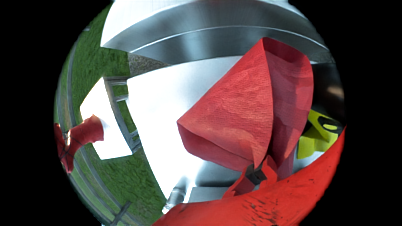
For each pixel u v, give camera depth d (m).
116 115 0.472
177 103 0.244
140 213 2.317
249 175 0.089
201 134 0.162
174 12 0.129
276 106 0.106
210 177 0.287
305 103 0.083
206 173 0.285
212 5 0.118
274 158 0.096
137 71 1.119
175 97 0.241
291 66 0.113
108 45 0.158
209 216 0.058
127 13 0.116
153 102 0.253
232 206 0.054
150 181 1.594
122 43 0.180
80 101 1.485
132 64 1.099
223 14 0.148
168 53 0.354
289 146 0.083
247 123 0.113
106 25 0.126
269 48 0.162
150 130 0.275
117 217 1.440
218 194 0.250
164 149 0.284
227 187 0.269
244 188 0.087
